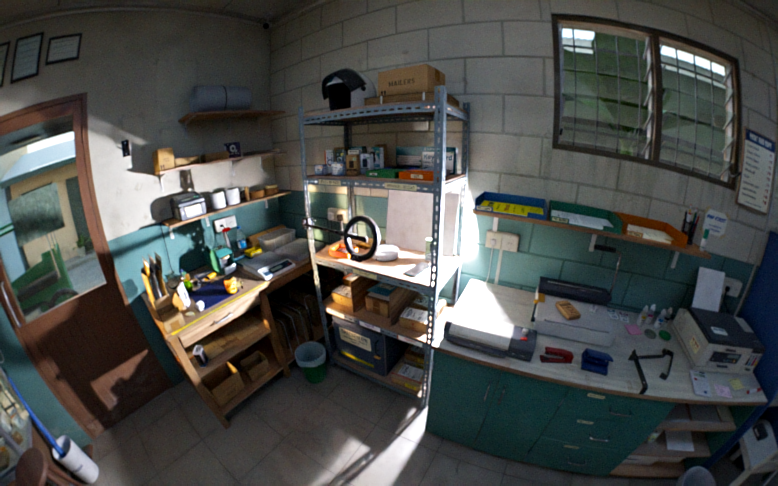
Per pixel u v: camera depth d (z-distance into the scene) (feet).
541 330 3.319
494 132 3.917
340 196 5.922
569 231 3.811
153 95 3.422
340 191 5.874
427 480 3.428
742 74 1.135
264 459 3.572
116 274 3.453
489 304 4.143
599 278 3.741
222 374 4.641
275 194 6.216
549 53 3.005
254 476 3.199
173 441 3.336
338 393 5.283
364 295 5.328
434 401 3.772
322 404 4.969
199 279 4.656
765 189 1.428
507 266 4.559
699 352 1.947
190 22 3.421
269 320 4.929
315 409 4.830
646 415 2.056
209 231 5.402
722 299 2.383
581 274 3.896
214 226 5.461
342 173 4.110
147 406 3.868
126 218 3.552
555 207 3.752
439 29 3.644
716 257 2.394
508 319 3.739
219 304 3.924
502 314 3.868
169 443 3.256
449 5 3.379
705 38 1.370
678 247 2.295
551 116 3.375
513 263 4.484
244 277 4.866
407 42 3.992
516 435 3.206
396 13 3.844
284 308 6.322
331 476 3.459
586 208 3.486
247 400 4.803
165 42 3.161
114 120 2.853
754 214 1.723
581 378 2.495
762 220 1.610
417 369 5.363
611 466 2.478
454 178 3.739
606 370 2.459
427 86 3.184
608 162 3.147
